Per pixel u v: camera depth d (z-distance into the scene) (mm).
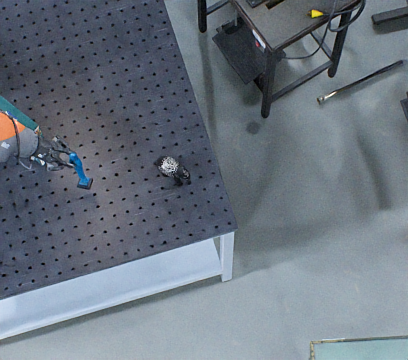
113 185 3676
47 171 3698
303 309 4372
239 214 4522
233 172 4590
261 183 4571
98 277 4192
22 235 3615
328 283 4410
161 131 3746
